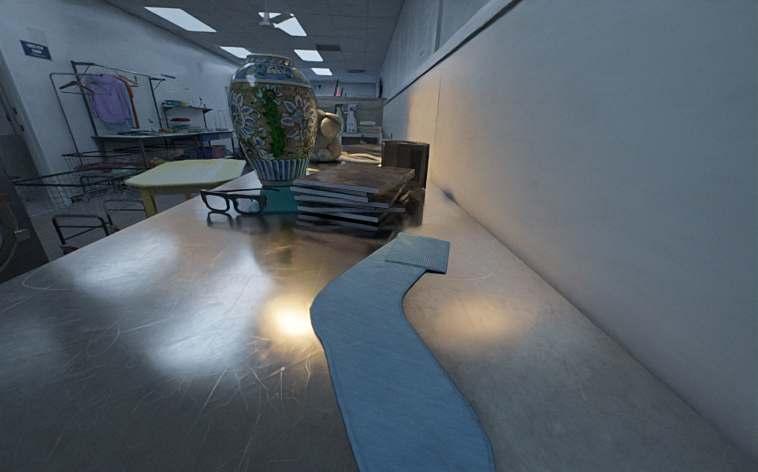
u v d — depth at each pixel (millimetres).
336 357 203
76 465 138
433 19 2088
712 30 173
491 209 466
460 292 290
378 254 364
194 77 6336
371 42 5860
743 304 158
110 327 229
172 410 165
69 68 3639
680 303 189
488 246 403
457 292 290
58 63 3508
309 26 4979
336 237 419
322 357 206
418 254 362
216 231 428
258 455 145
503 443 153
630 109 226
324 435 155
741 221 159
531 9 361
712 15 173
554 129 315
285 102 601
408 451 146
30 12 3207
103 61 4114
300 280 304
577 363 207
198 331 227
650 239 209
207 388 180
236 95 595
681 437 159
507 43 420
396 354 207
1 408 164
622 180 232
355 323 238
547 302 278
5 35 2986
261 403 171
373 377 188
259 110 592
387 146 807
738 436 159
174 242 386
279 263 338
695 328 180
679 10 192
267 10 4305
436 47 2054
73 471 136
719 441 157
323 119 1145
